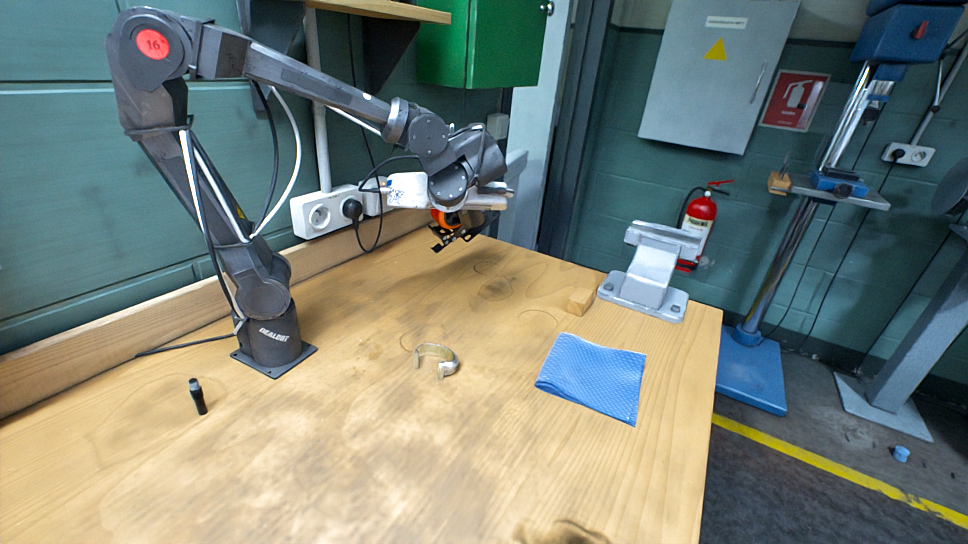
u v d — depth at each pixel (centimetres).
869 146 182.7
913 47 132.0
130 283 57.2
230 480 43.9
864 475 160.9
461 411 55.1
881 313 203.2
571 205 236.0
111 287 55.4
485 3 83.4
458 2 82.7
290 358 59.2
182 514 40.4
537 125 223.5
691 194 225.7
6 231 45.3
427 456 48.6
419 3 86.9
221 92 59.8
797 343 227.1
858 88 165.6
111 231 53.5
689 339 74.7
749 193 212.0
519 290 84.6
